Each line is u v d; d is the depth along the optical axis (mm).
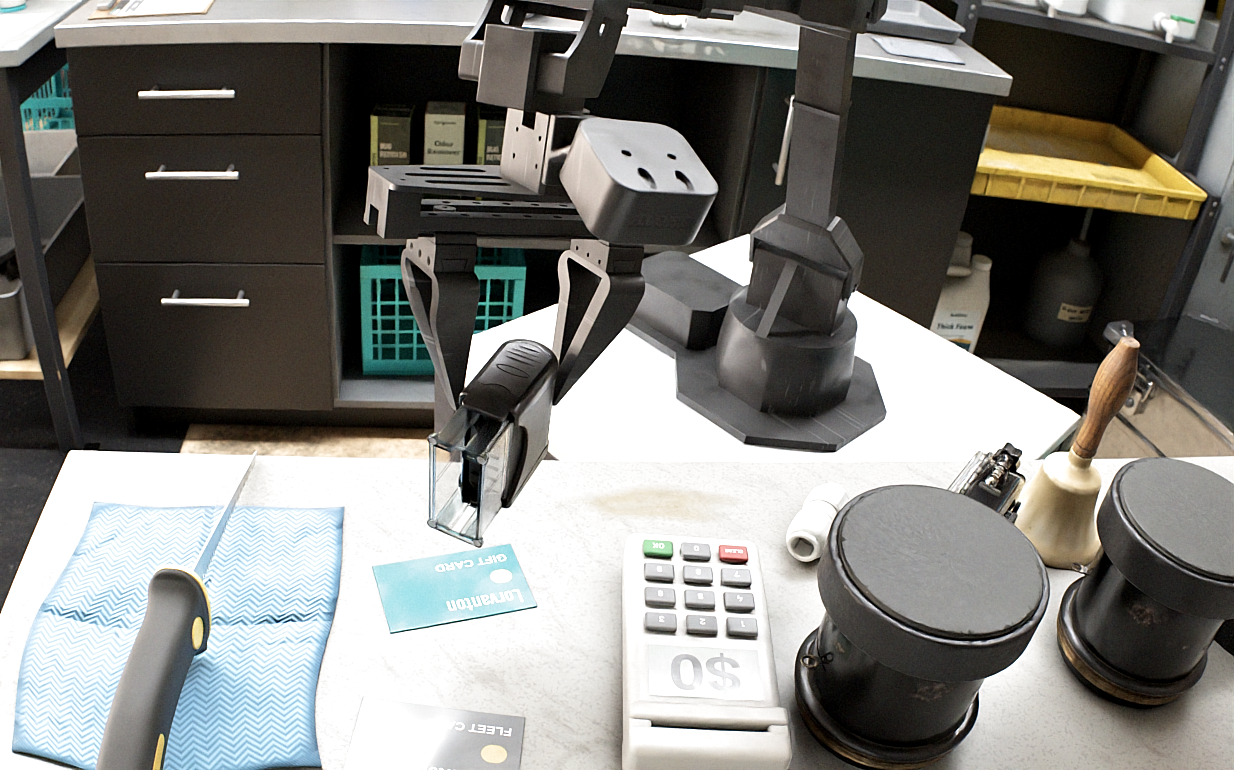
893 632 436
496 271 2020
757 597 561
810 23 621
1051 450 975
